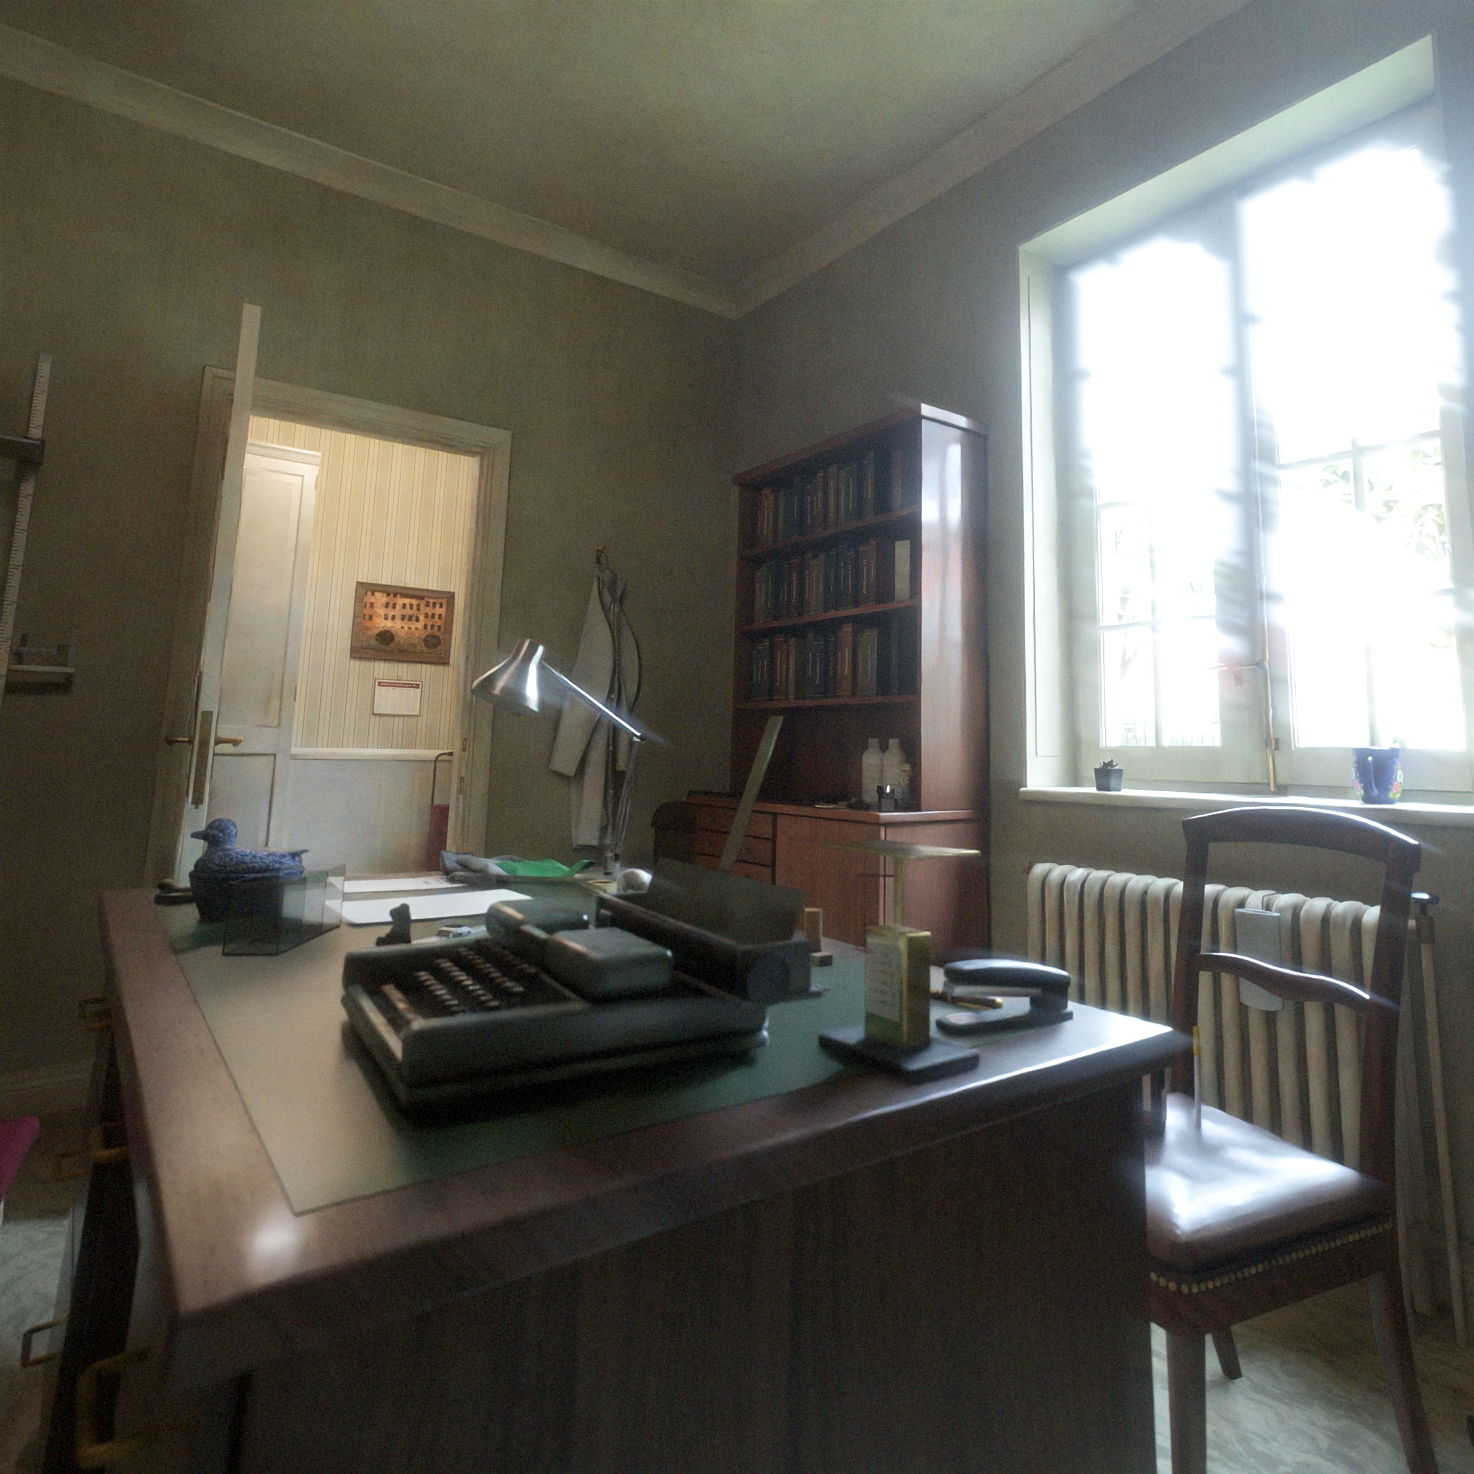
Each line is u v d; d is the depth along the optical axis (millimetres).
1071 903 2416
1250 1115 2058
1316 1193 1296
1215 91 2544
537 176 3482
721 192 3566
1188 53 2623
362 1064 771
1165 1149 1390
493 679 1720
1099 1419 821
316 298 3327
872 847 840
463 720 3519
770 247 3955
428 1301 501
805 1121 672
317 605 5447
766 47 2818
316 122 3199
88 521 2873
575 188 3554
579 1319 566
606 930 841
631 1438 577
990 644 2974
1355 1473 1425
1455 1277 1749
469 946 955
